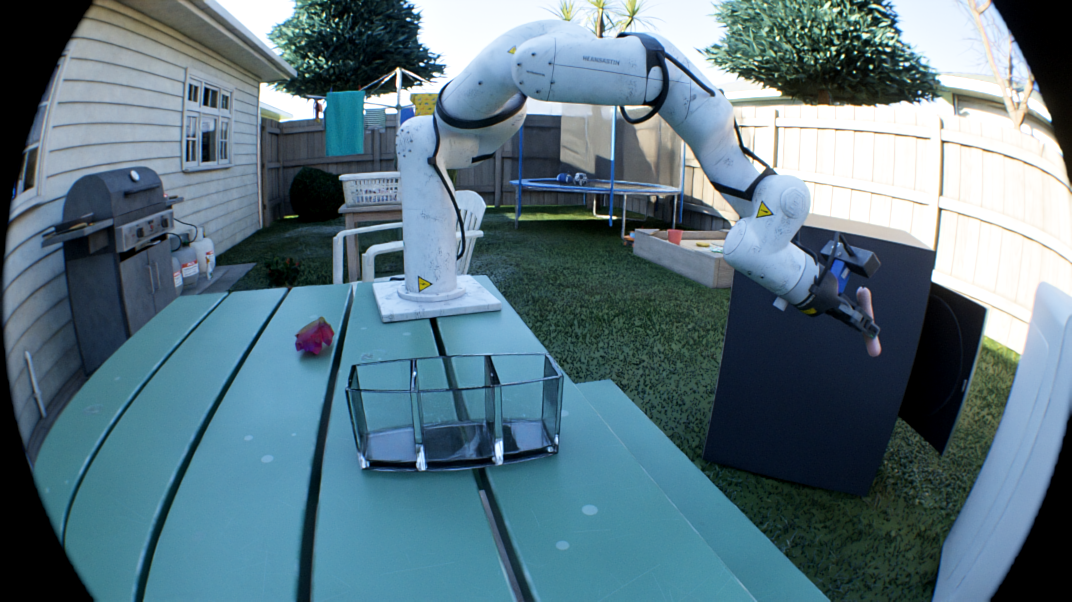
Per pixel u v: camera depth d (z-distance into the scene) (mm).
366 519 329
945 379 1188
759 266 602
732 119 581
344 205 3560
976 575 519
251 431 423
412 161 759
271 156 7049
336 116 4049
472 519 341
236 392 496
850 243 1157
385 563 287
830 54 4877
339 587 258
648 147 5528
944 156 2889
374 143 7991
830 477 1314
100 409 391
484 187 8853
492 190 8914
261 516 310
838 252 643
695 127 566
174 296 2223
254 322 728
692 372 2264
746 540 659
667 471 856
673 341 2677
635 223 7239
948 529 979
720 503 756
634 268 4322
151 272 1920
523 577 293
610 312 3155
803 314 1278
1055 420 387
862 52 4848
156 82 2718
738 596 258
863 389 1211
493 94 659
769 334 1349
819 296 607
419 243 802
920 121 3071
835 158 4230
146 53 2358
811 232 1214
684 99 551
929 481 1256
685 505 758
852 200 4094
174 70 3036
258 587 240
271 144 6989
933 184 3015
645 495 372
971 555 578
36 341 1254
